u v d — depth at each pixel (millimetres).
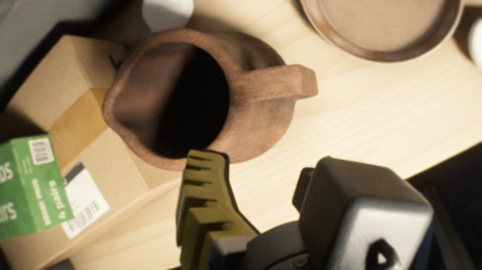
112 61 442
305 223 94
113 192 379
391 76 391
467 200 1164
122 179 373
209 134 422
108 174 378
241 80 267
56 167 397
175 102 394
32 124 414
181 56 352
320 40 413
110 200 382
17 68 496
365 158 409
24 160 356
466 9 353
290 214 443
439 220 847
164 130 345
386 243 76
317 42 414
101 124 374
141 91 325
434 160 383
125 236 528
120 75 291
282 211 446
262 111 310
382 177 88
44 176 376
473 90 361
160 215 503
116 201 379
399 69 387
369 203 74
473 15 351
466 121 367
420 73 380
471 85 361
